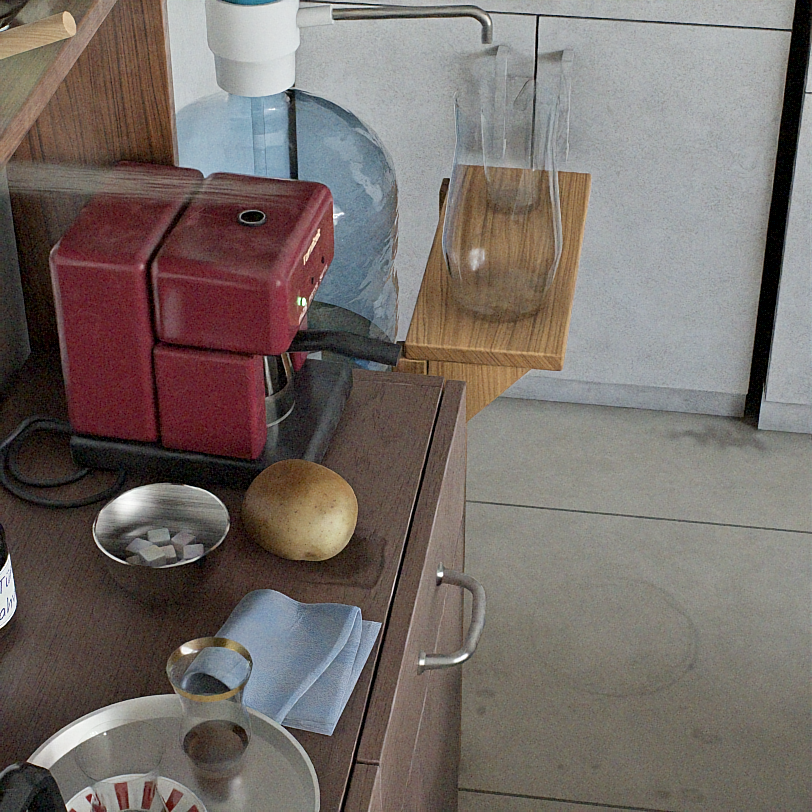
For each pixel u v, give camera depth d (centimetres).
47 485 160.0
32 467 162.7
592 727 258.5
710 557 287.5
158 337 152.4
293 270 149.4
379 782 135.2
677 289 297.0
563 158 282.6
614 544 290.0
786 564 286.1
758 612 277.4
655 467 305.7
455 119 286.1
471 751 254.8
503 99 278.7
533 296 182.0
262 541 149.4
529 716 260.2
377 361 157.5
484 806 246.9
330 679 139.9
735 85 276.4
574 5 273.1
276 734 135.4
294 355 166.4
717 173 284.7
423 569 152.1
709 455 308.2
